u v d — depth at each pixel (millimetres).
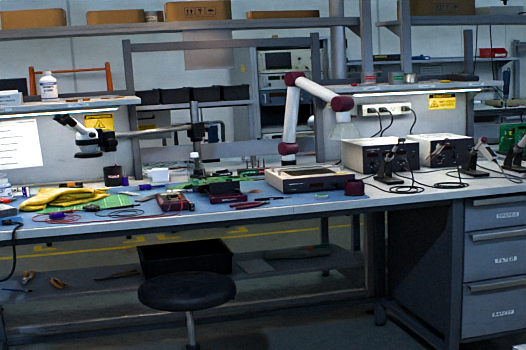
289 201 2317
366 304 3376
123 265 3458
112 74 5491
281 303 3253
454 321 2528
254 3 5635
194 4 2908
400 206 2383
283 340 3105
